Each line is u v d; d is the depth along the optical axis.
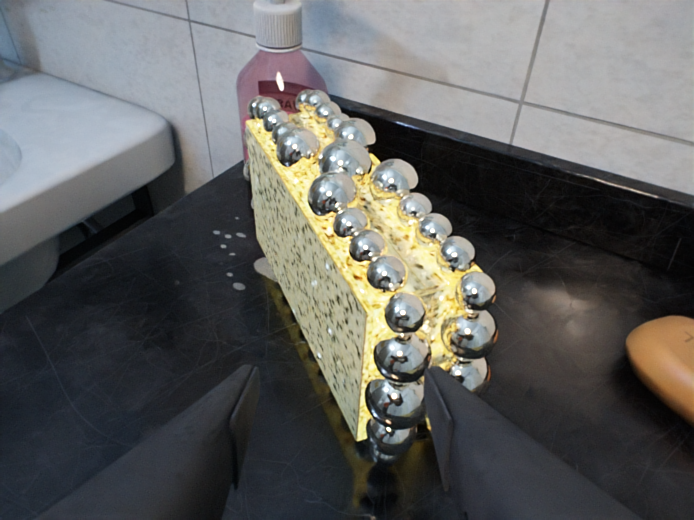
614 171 0.347
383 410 0.191
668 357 0.260
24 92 0.580
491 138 0.379
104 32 0.537
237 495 0.227
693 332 0.272
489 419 0.108
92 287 0.321
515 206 0.381
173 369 0.276
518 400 0.268
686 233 0.329
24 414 0.253
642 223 0.340
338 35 0.399
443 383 0.129
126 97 0.576
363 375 0.202
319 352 0.255
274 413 0.258
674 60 0.297
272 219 0.282
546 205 0.368
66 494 0.225
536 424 0.258
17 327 0.295
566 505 0.079
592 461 0.244
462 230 0.377
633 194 0.333
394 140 0.405
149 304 0.312
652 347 0.266
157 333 0.295
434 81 0.379
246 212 0.386
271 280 0.331
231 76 0.478
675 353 0.261
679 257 0.339
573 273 0.345
